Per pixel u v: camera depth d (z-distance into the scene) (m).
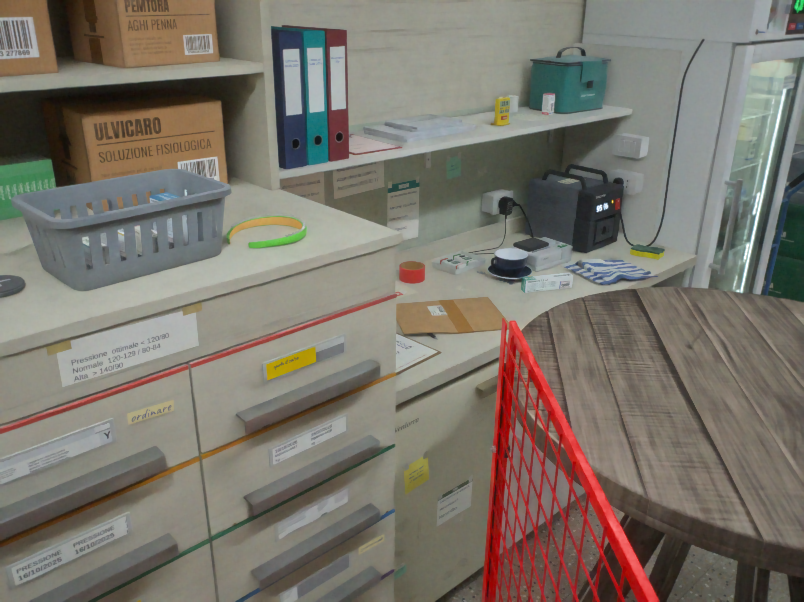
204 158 1.588
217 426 1.224
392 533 1.655
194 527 1.257
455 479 2.110
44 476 1.041
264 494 1.317
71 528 1.096
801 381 1.577
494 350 2.015
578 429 1.394
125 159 1.476
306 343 1.302
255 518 1.348
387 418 1.519
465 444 2.090
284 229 1.391
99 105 1.484
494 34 2.552
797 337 1.774
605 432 1.386
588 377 1.582
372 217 2.426
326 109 1.812
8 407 0.979
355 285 1.344
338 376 1.363
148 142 1.496
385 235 1.363
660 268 2.594
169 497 1.202
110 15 1.389
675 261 2.662
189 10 1.474
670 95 2.623
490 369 2.060
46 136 1.656
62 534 1.089
